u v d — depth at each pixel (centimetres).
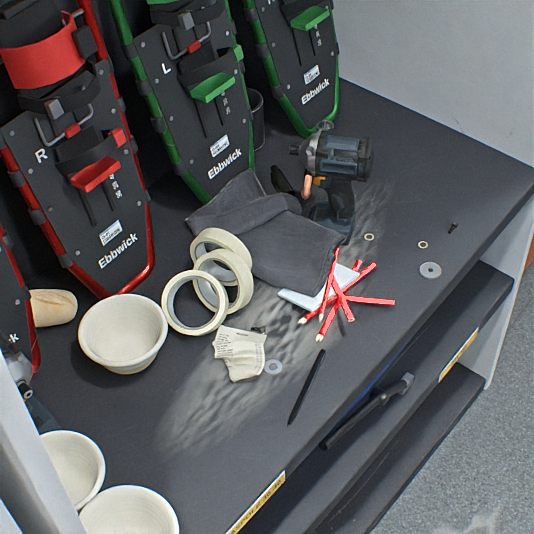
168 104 134.2
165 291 132.6
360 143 132.0
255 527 144.0
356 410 144.2
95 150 116.8
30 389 107.1
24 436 65.2
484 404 207.3
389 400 160.0
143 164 151.1
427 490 192.8
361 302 135.3
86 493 115.0
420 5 150.6
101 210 130.4
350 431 155.9
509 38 142.5
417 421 199.2
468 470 195.7
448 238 145.4
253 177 150.7
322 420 123.1
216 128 143.8
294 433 121.8
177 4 128.6
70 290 140.1
